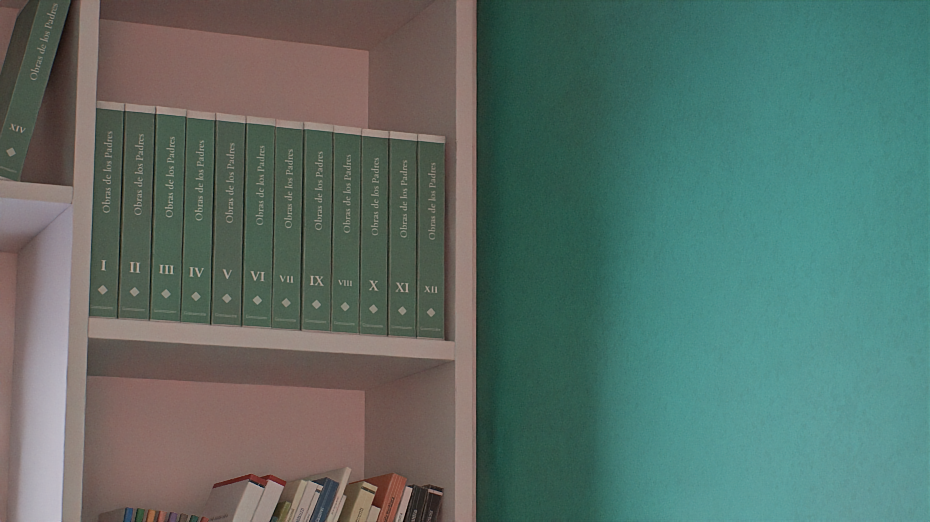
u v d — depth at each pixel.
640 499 1.899
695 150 1.853
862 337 1.588
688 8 1.885
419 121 2.346
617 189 1.989
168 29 2.429
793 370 1.675
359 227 2.195
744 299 1.755
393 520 2.177
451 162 2.249
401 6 2.351
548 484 2.082
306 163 2.182
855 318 1.599
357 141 2.210
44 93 2.243
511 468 2.167
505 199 2.233
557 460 2.067
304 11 2.369
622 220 1.975
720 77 1.821
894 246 1.558
